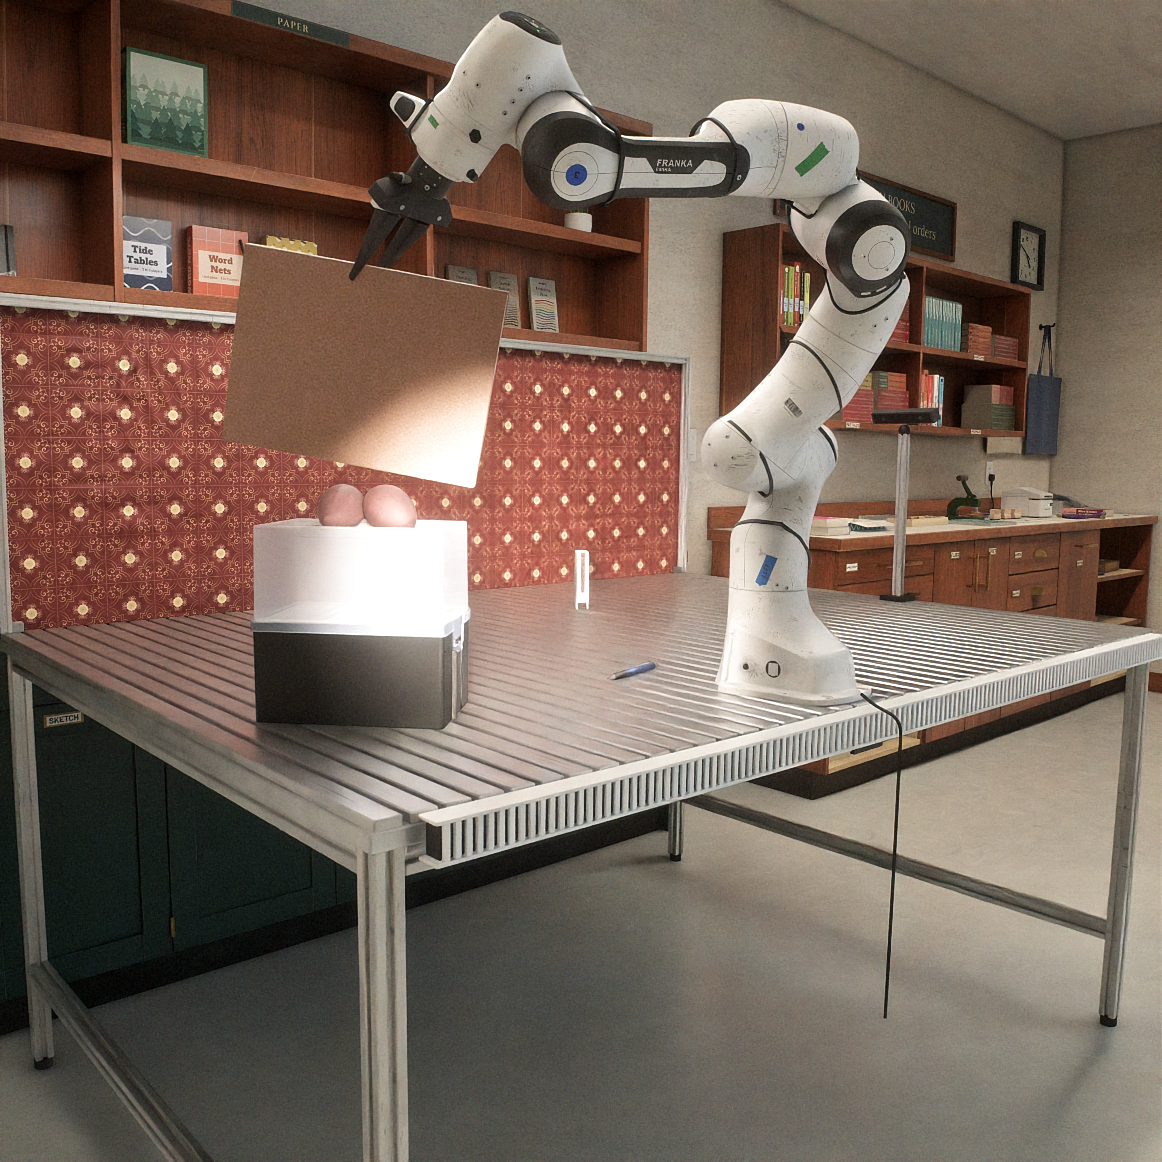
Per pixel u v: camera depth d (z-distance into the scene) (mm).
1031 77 4718
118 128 2251
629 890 2933
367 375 1328
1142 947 2586
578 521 2833
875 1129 1875
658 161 1170
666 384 2999
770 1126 1885
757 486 1482
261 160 2677
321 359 1325
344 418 1341
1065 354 5740
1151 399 5434
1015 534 4383
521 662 1727
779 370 1470
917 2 3964
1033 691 1728
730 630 1535
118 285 2283
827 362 1426
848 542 3575
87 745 2162
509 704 1435
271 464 2261
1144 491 5491
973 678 1649
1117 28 4137
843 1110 1932
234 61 2605
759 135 1226
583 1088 1999
